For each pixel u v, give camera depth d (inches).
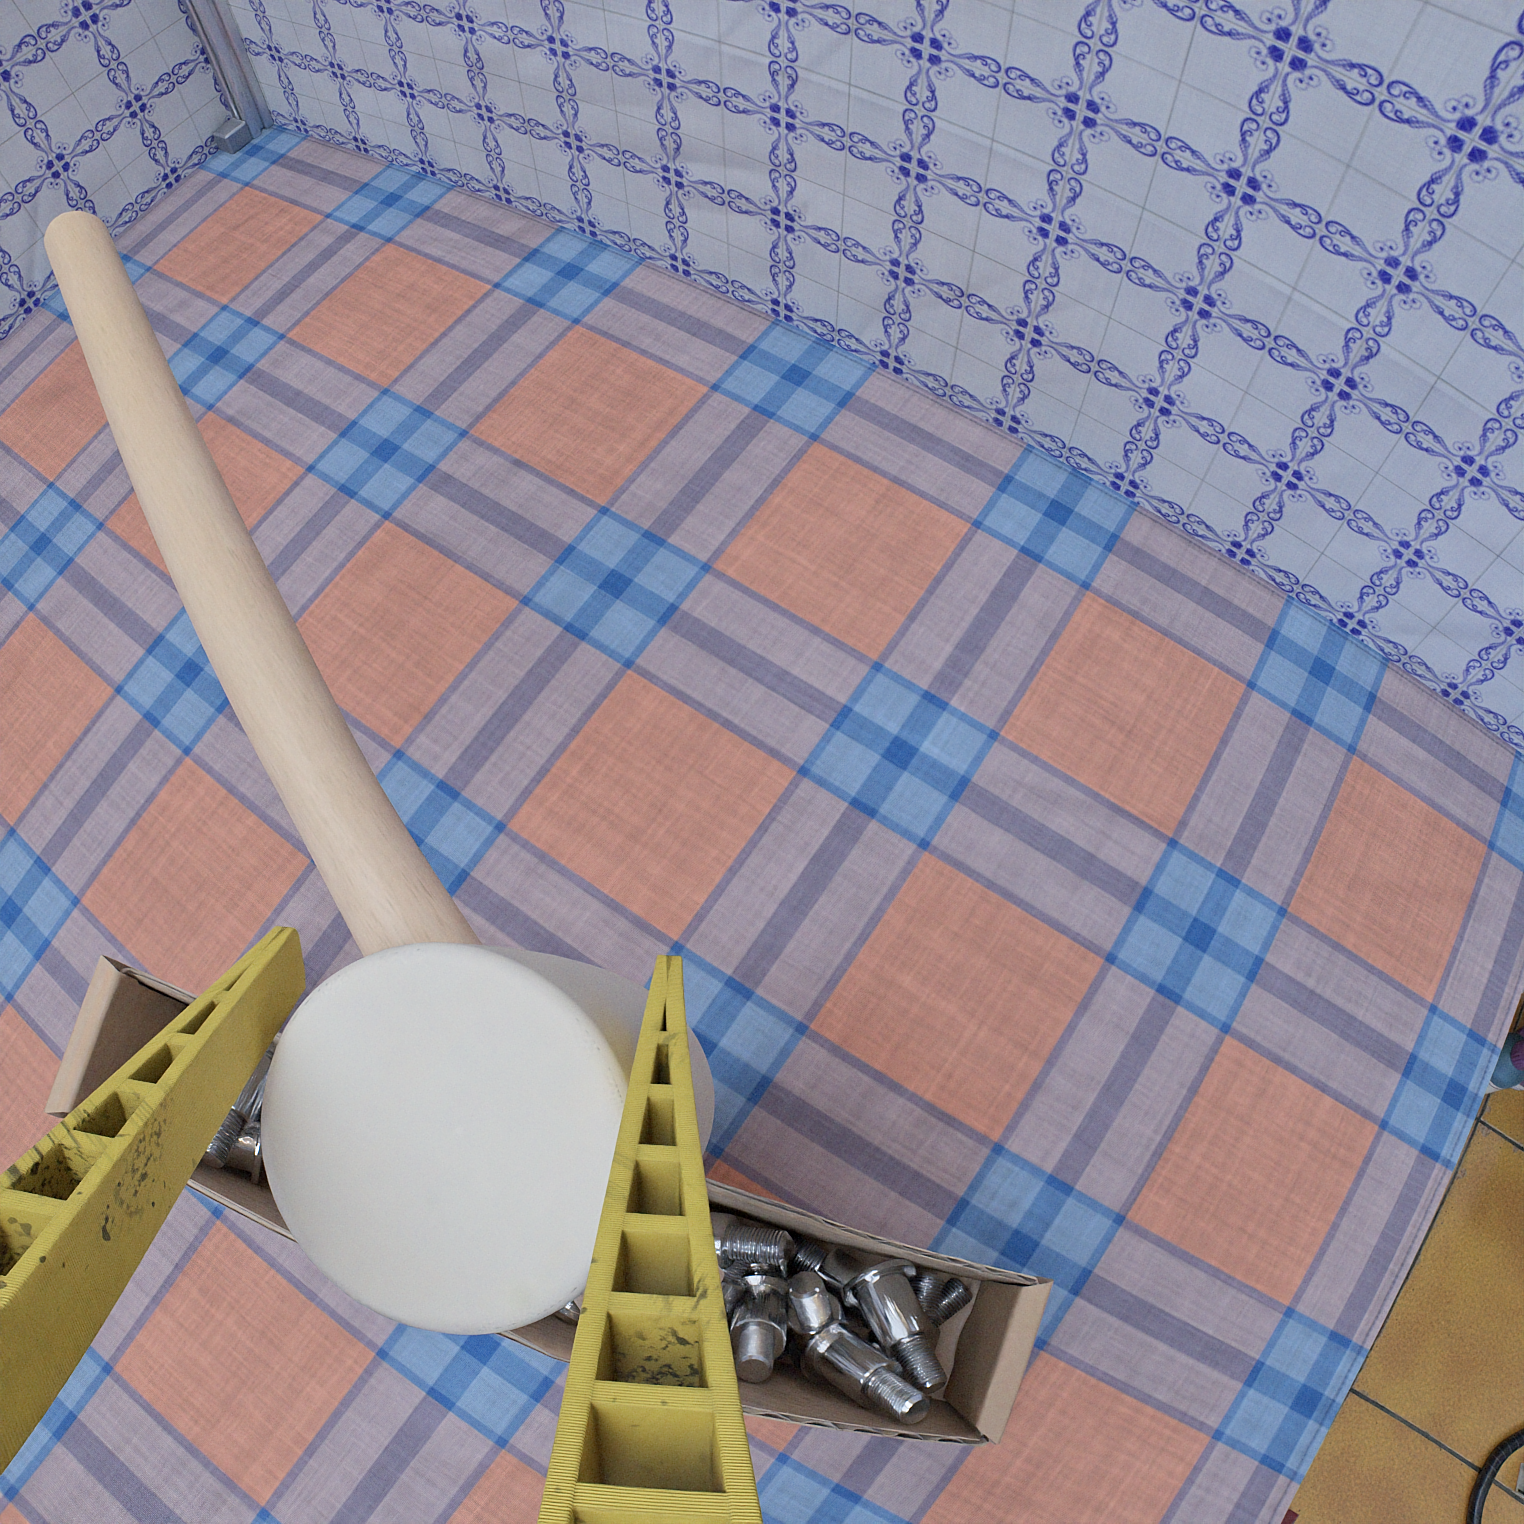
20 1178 4.47
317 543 20.97
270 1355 15.17
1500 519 15.58
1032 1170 16.57
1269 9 11.37
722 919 18.17
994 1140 16.77
